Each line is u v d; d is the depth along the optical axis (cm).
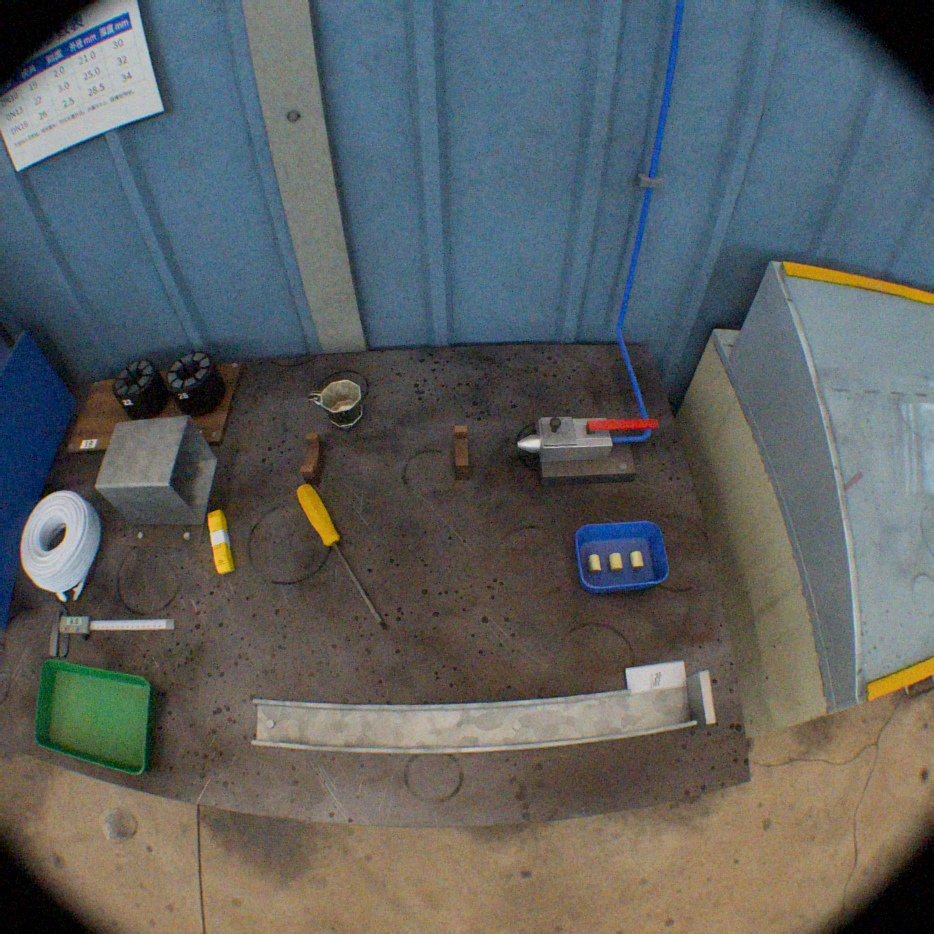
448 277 81.8
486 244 77.3
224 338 89.9
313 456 77.3
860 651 49.3
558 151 63.6
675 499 75.2
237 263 76.4
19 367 69.5
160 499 66.6
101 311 79.8
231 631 64.9
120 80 44.1
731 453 85.7
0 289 69.3
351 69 51.8
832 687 53.0
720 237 73.0
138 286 76.8
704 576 68.4
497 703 58.0
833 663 53.7
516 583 68.8
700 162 63.3
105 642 62.7
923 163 53.3
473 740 57.1
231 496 76.5
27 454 72.7
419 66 51.2
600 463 75.9
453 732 57.7
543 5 44.9
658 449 80.1
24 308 74.7
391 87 54.6
